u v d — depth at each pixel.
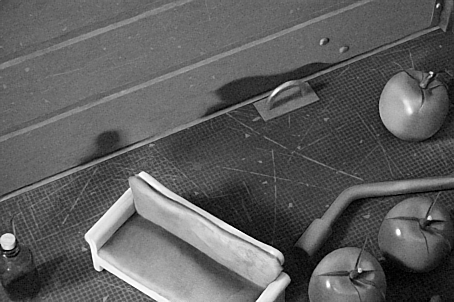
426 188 1.279
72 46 1.144
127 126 1.290
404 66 1.407
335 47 1.375
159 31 1.192
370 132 1.343
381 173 1.307
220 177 1.298
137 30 1.174
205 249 1.171
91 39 1.150
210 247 1.155
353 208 1.277
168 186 1.289
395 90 1.288
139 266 1.171
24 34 1.098
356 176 1.304
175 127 1.342
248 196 1.283
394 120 1.297
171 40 1.213
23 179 1.270
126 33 1.169
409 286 1.218
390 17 1.384
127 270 1.170
